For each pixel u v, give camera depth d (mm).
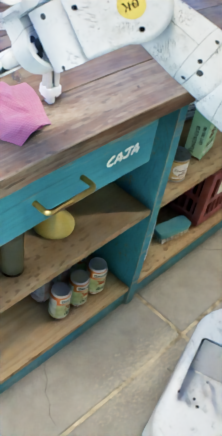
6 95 910
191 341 1275
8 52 590
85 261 1648
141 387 1602
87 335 1703
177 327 1747
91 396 1574
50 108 925
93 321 1703
